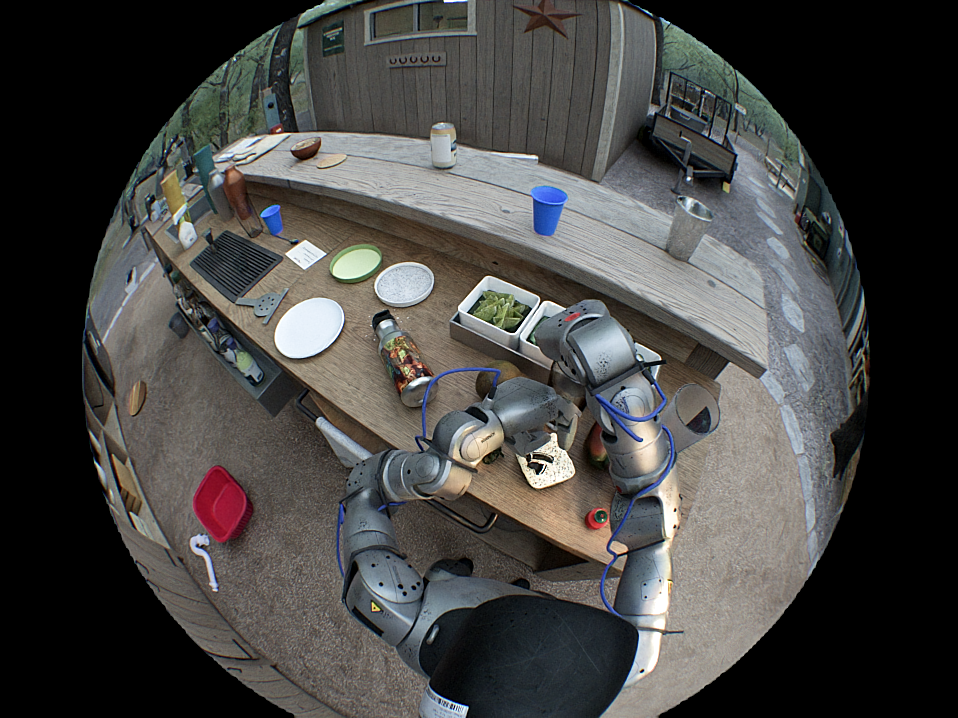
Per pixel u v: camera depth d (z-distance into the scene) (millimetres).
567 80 2249
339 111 3674
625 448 290
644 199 2823
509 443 458
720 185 3379
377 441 1416
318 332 734
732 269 657
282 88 2920
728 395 1687
